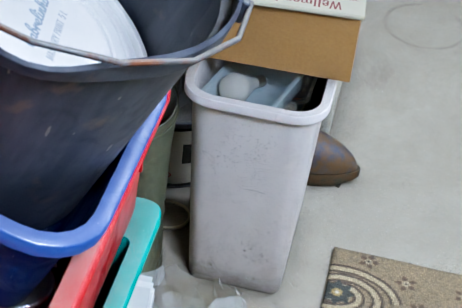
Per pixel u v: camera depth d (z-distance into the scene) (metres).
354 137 2.890
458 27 3.284
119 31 1.159
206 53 0.970
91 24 1.140
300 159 2.263
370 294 2.498
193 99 2.213
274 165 2.273
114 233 1.306
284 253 2.417
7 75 0.929
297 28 2.223
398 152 2.862
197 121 2.259
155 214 1.415
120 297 1.312
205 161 2.303
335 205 2.704
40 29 1.087
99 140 1.037
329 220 2.665
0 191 1.054
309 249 2.592
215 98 2.199
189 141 2.628
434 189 2.773
